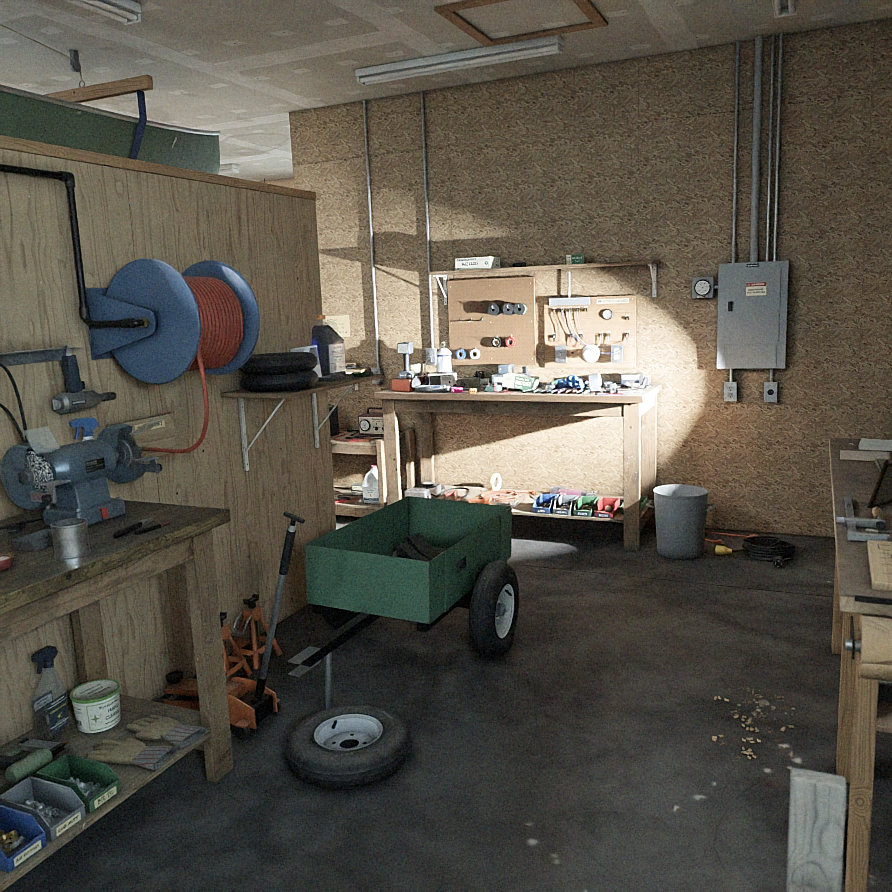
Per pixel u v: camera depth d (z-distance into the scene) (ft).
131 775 7.569
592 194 16.395
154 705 8.890
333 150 18.588
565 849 7.207
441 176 17.636
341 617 11.686
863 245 14.607
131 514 8.158
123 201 9.453
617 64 15.777
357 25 13.150
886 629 4.953
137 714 8.707
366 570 10.147
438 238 17.911
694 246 15.776
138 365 8.966
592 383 15.368
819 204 14.780
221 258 11.039
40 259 8.473
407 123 17.745
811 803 3.470
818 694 9.744
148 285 8.714
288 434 12.595
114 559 6.873
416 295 18.365
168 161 14.917
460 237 17.699
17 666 8.395
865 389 14.992
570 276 16.863
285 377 10.911
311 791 8.215
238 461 11.518
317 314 13.209
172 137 14.734
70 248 8.807
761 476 16.002
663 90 15.521
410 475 18.888
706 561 14.635
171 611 10.406
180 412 10.427
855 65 14.186
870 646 4.931
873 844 7.113
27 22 12.418
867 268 14.644
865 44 14.074
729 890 6.639
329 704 9.545
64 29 12.790
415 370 18.057
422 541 12.591
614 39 14.422
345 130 18.379
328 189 18.812
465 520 12.761
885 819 7.436
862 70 14.157
